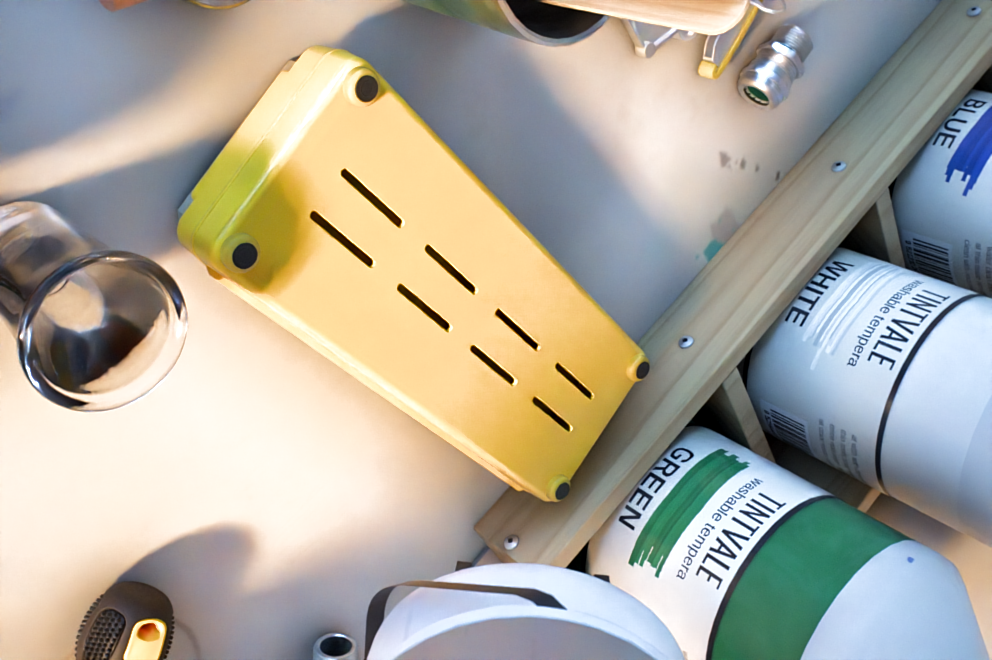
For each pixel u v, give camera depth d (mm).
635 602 240
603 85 475
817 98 583
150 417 385
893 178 567
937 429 484
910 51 611
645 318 552
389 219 368
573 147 476
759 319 530
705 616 470
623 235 518
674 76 503
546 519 504
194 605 427
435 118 421
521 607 194
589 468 513
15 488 361
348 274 364
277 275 346
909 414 494
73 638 396
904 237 602
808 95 577
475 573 239
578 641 184
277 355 411
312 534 455
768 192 584
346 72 337
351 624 489
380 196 362
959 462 478
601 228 506
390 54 398
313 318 361
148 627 387
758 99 535
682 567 482
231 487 419
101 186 344
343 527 465
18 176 327
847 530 464
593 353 464
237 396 406
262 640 457
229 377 401
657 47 477
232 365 400
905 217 595
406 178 366
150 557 406
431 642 190
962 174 567
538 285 427
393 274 377
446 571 519
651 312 553
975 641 441
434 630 194
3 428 351
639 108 495
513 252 411
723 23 286
